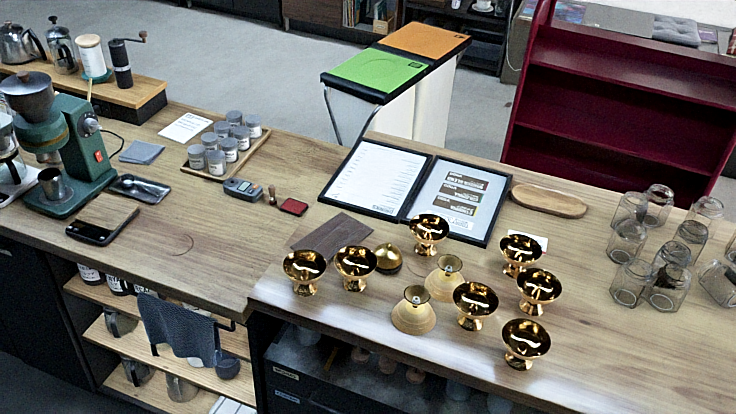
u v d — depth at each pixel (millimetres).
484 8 4073
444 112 2984
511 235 1505
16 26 2119
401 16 4375
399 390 1546
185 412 2107
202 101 3882
